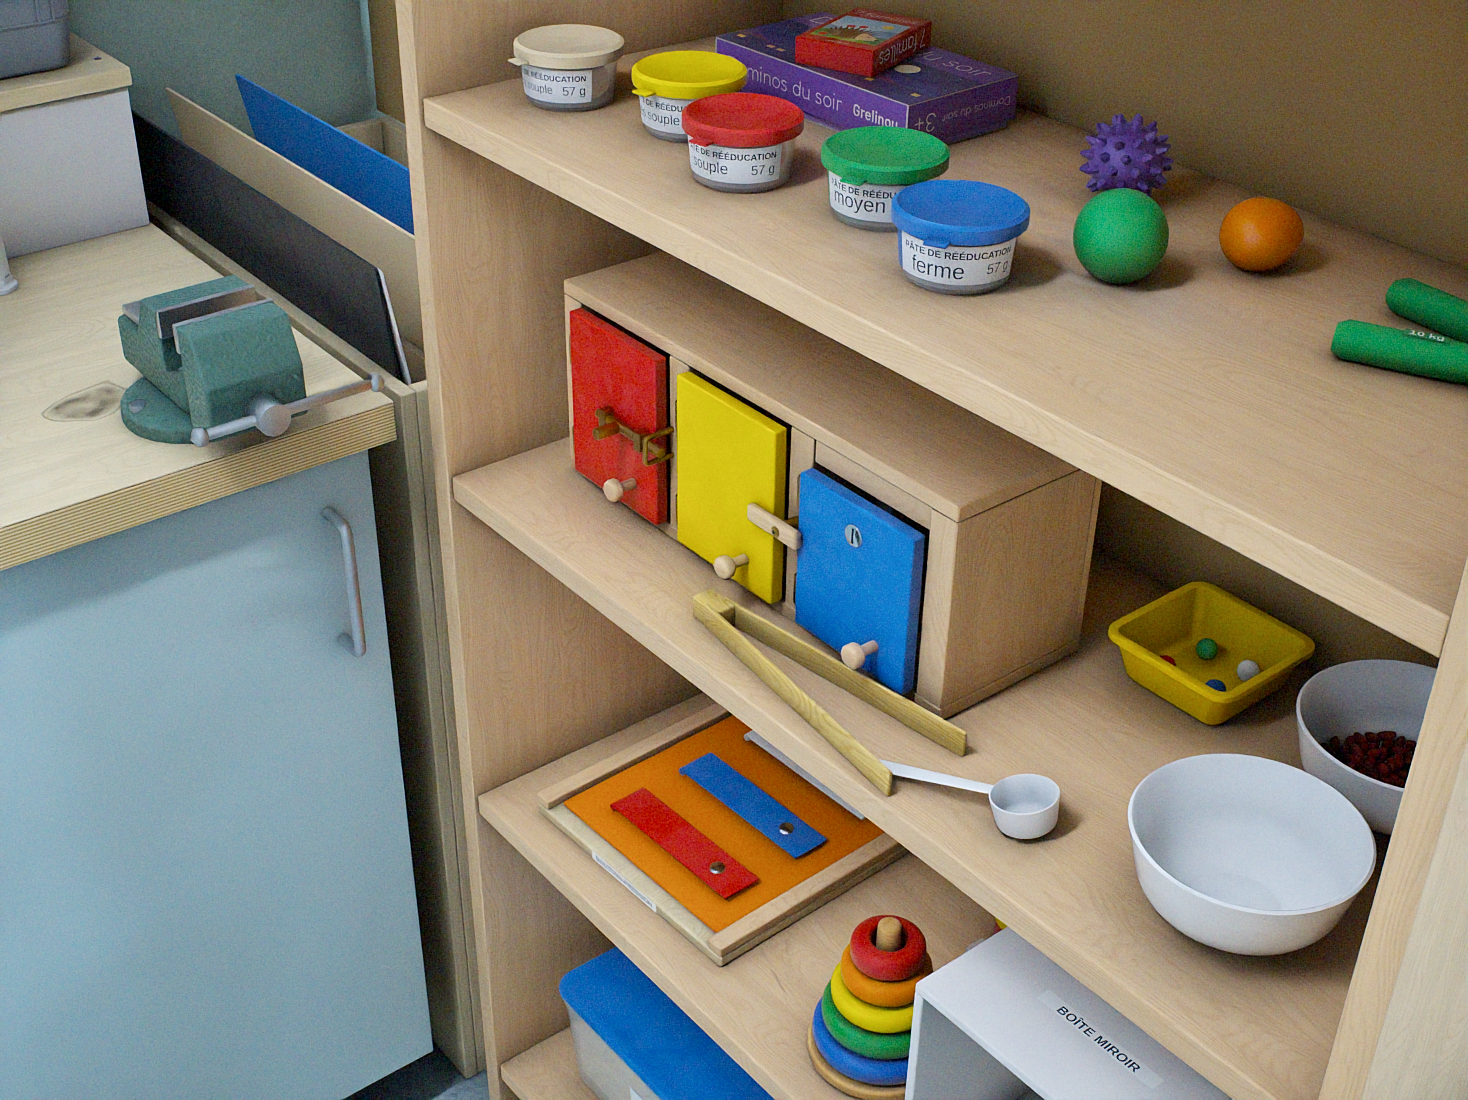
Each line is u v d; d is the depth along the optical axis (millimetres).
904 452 1187
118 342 1559
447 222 1382
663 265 1442
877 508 1188
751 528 1298
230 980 1661
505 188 1403
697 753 1703
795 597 1285
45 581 1365
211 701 1512
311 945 1708
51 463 1379
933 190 1058
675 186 1175
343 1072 1813
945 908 1555
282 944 1684
